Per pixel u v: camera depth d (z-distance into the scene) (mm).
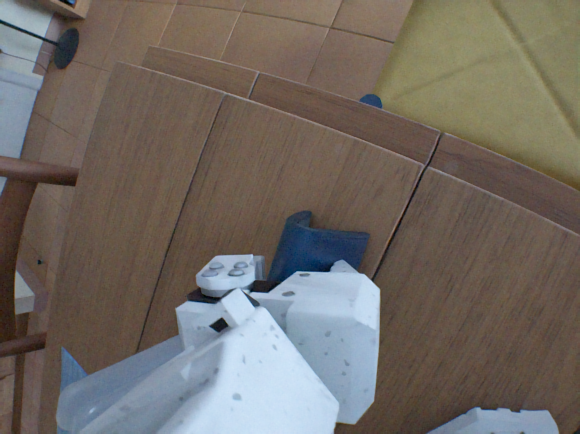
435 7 470
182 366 57
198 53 1213
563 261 163
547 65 409
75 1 1477
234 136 251
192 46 1227
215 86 299
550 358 165
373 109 241
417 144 229
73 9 1470
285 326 89
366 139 244
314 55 1022
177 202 274
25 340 506
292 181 231
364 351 83
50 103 1675
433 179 194
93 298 325
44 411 391
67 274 345
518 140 428
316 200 224
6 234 443
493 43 442
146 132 290
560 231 164
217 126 257
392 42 923
